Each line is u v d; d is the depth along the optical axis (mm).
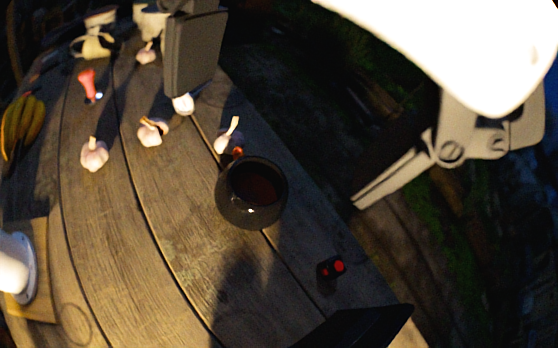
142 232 244
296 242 324
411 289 1272
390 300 322
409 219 1645
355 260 344
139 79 382
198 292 235
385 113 2379
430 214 1803
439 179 2133
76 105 281
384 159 70
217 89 447
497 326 1402
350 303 297
